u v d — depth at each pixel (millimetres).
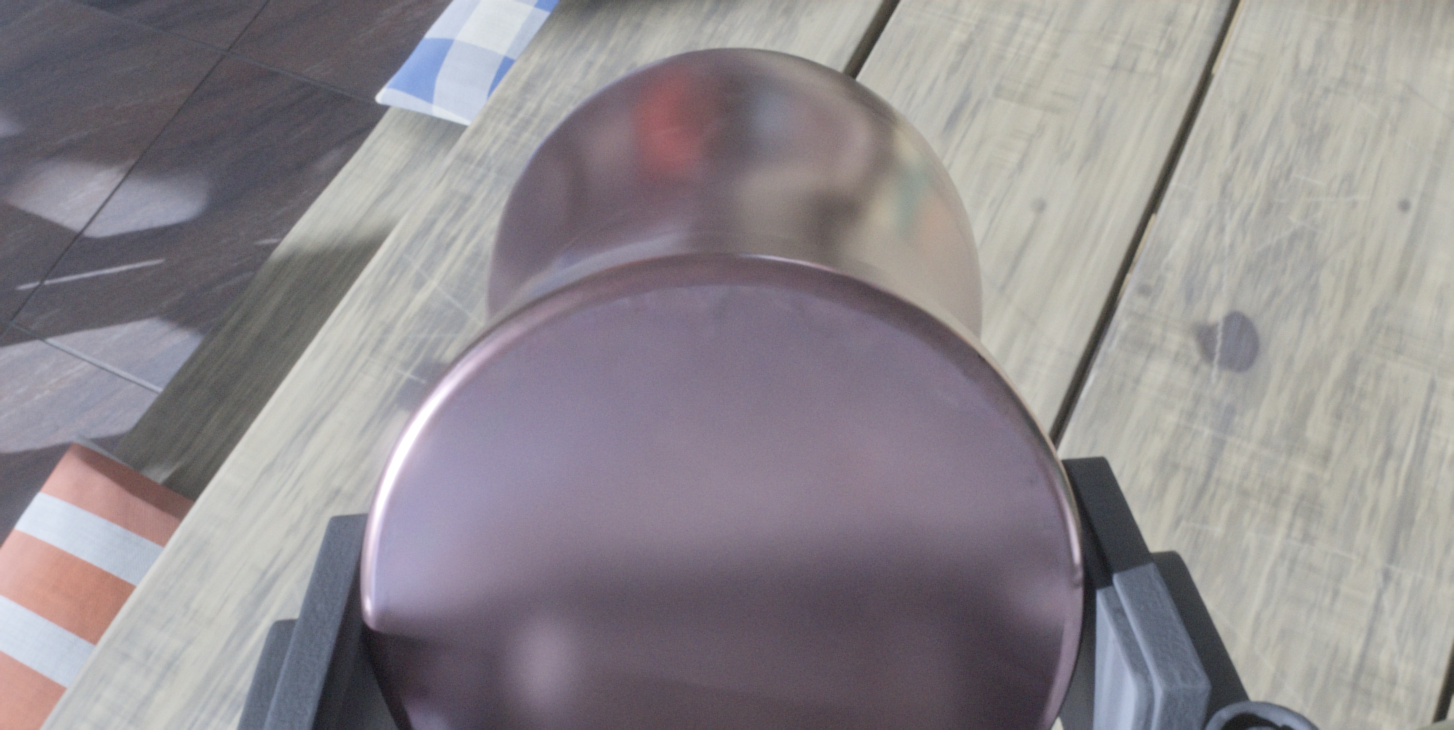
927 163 261
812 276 135
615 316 136
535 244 227
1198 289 537
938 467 140
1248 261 541
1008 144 582
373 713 149
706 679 147
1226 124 576
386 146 1037
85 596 786
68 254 1594
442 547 143
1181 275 541
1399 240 539
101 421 1472
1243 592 475
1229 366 519
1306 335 522
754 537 142
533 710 148
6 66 1768
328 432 544
